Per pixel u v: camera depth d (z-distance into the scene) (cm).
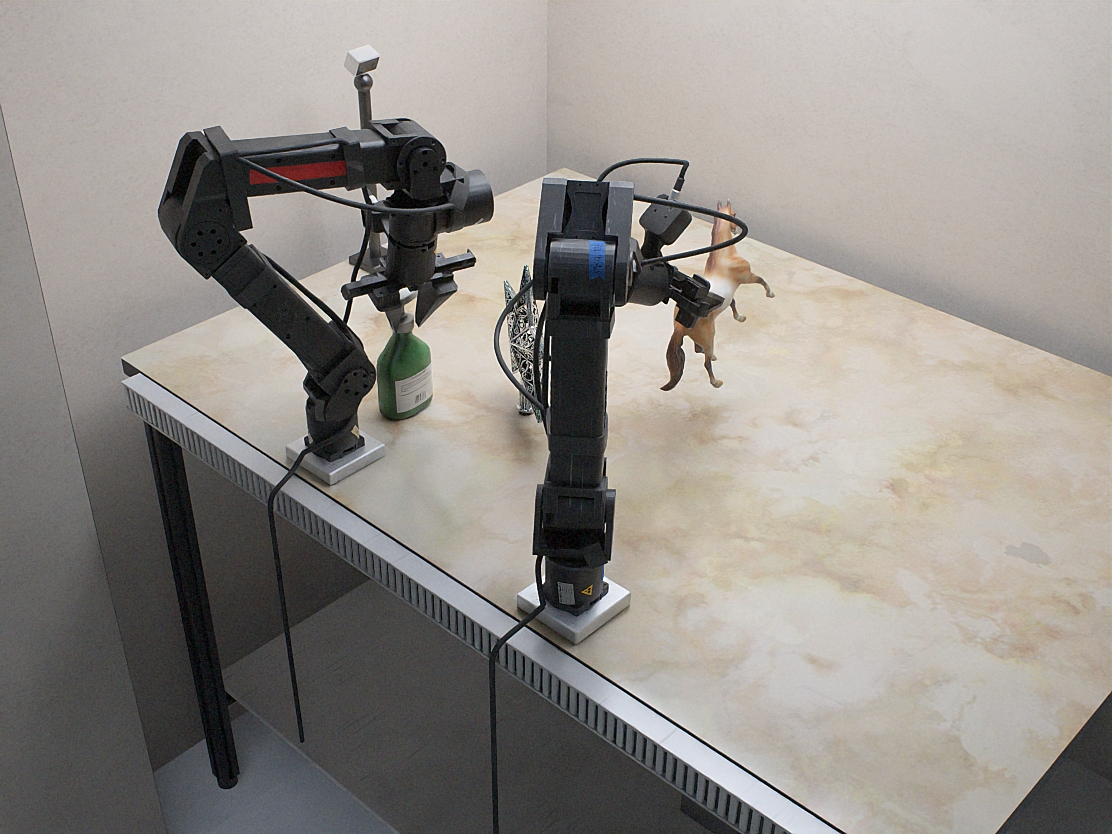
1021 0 174.8
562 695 136.2
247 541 229.8
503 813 199.2
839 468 164.5
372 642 229.3
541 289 122.4
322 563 246.5
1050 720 130.1
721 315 195.8
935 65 187.1
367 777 204.7
